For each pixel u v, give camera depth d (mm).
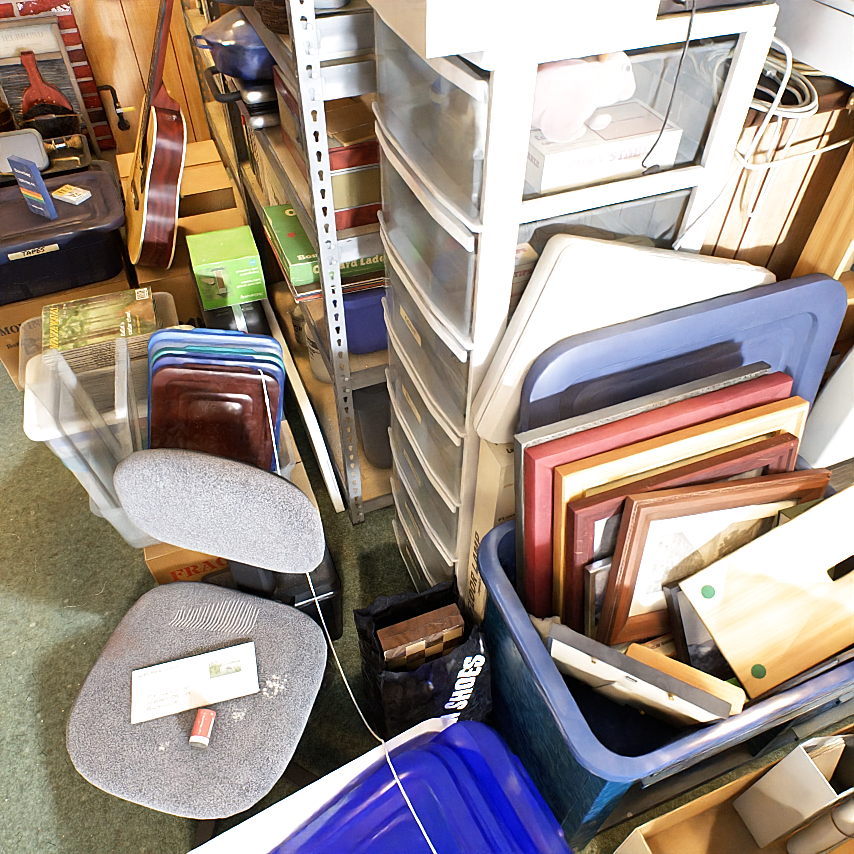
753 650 1024
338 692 1838
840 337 1484
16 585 2049
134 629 1459
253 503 1238
